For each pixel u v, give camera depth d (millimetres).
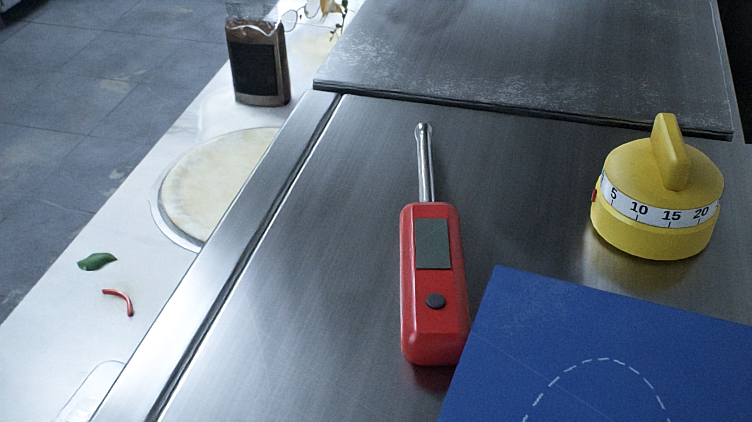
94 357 896
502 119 531
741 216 445
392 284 406
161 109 2997
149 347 375
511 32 623
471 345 289
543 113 536
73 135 2862
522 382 275
